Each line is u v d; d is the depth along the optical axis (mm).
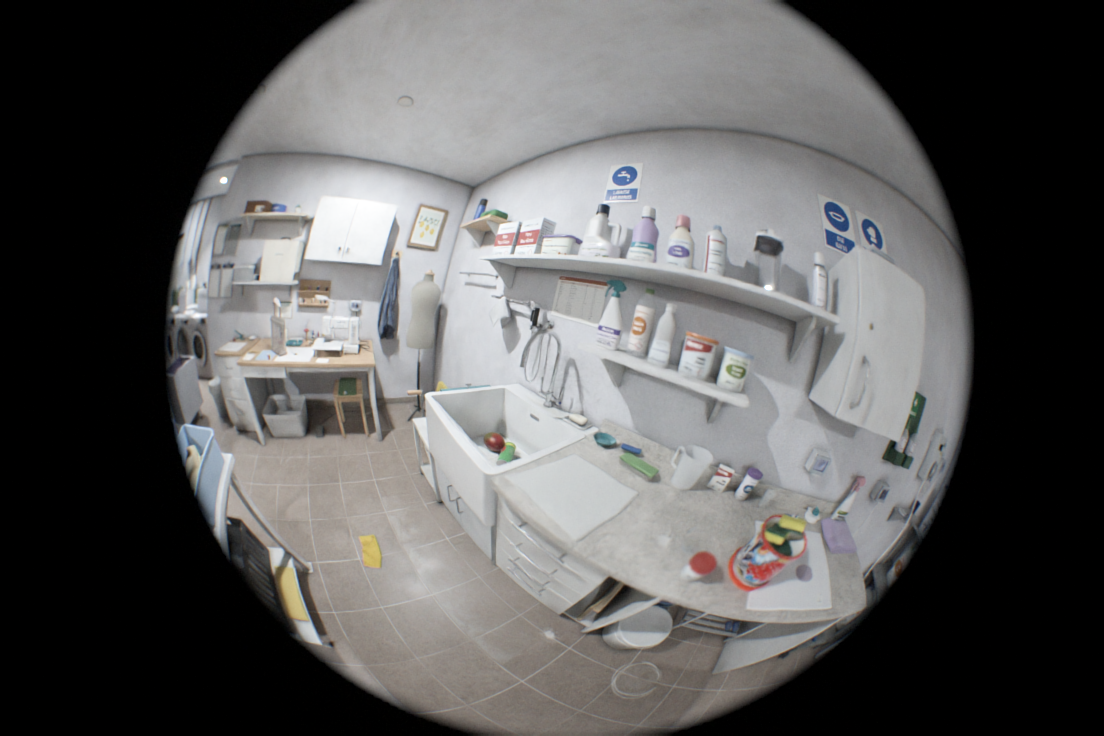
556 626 419
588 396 1119
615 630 334
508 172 1654
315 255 852
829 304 406
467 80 464
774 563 145
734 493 594
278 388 746
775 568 134
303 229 728
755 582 149
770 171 489
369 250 1296
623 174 978
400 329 1987
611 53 308
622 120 817
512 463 688
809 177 347
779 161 434
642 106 647
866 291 176
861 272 181
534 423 1161
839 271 312
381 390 1906
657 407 906
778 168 453
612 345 868
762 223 588
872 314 165
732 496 578
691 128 685
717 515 489
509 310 1423
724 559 292
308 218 699
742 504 518
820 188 323
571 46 287
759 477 508
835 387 299
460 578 601
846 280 270
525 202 1458
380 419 1680
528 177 1463
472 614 385
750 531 369
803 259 485
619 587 505
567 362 1200
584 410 1132
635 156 925
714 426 745
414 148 1070
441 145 1127
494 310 1388
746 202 616
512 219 1538
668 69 322
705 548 356
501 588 624
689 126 676
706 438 761
